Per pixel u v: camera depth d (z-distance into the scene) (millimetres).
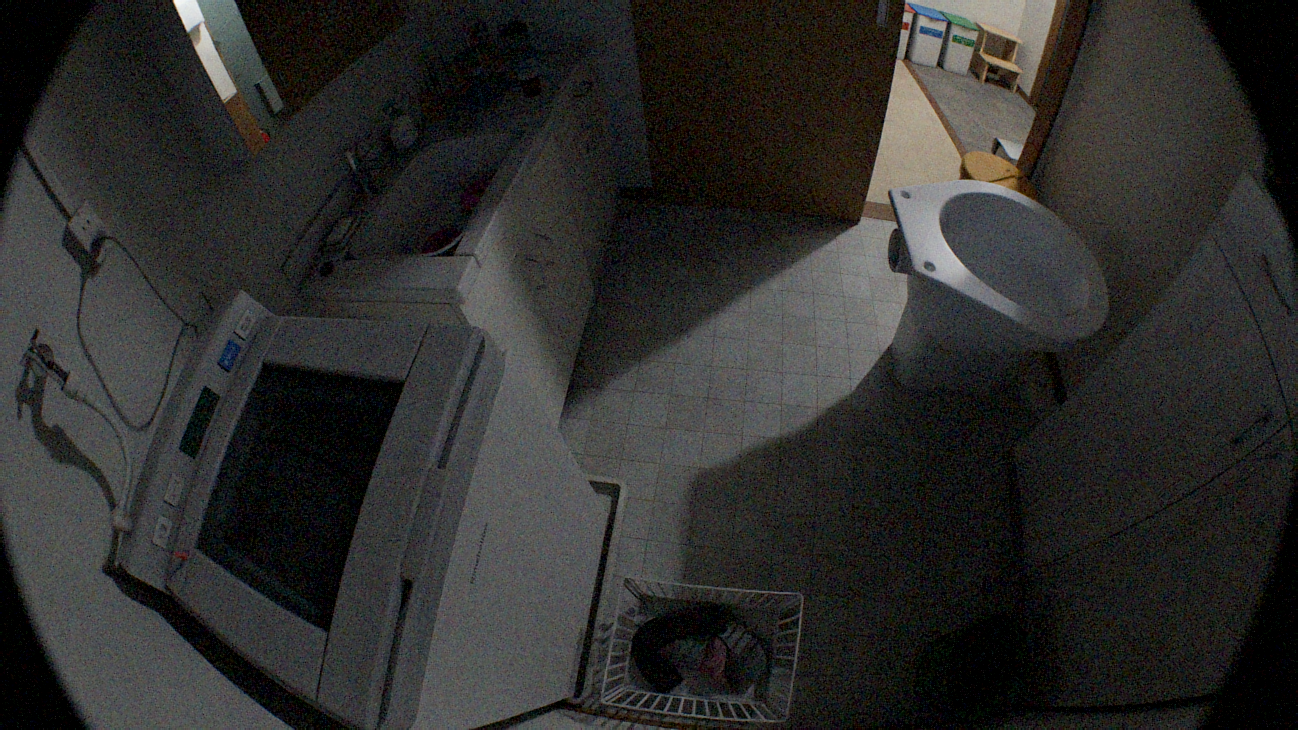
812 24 1196
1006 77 2655
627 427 1488
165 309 525
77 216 294
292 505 694
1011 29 2396
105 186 345
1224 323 384
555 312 1325
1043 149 1305
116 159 351
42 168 200
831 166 1663
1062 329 843
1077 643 683
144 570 369
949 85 2620
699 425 1468
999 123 2344
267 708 342
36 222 219
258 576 425
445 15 1151
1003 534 1149
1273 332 243
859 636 1083
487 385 561
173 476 451
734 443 1426
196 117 472
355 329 574
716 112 1570
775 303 1680
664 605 1198
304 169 816
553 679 859
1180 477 488
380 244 988
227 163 569
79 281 331
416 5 980
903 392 1448
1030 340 883
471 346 540
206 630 466
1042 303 1094
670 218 1957
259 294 757
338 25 652
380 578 401
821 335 1592
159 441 453
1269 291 247
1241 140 319
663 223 1944
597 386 1573
